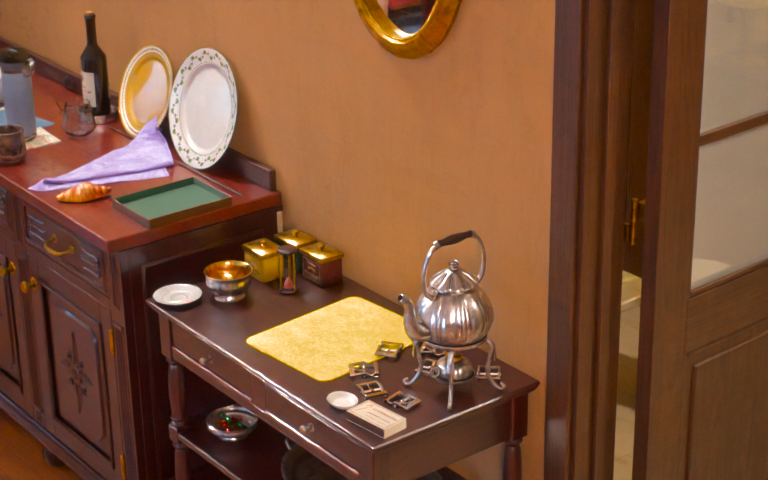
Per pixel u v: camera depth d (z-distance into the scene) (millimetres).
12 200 4446
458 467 3943
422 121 3713
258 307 3944
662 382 3578
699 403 3700
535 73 3368
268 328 3841
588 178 3336
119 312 4084
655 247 3436
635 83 5471
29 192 4270
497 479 3829
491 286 3663
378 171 3899
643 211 3437
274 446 4028
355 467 3454
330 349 3732
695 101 3368
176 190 4250
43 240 4342
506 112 3472
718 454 3810
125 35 4737
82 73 4714
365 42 3811
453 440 3521
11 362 4757
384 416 3410
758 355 3796
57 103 4907
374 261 4008
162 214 4103
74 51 5026
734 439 3834
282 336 3796
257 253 4050
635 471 3664
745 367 3776
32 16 5202
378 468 3400
